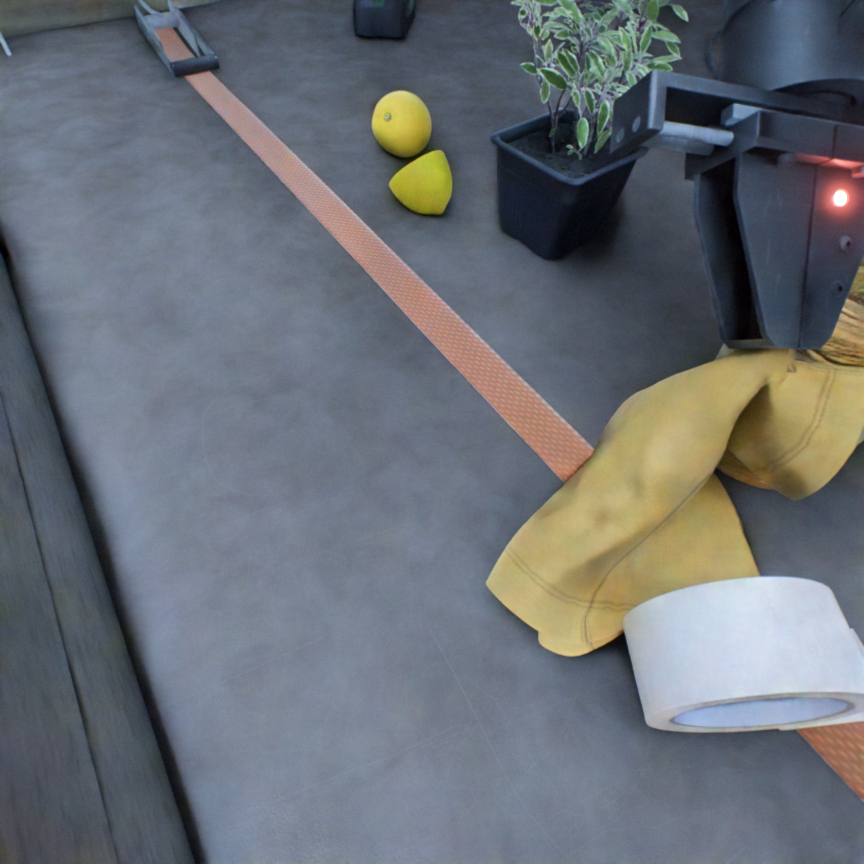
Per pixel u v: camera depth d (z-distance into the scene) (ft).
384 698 0.912
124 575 1.034
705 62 2.596
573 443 1.231
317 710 0.900
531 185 1.506
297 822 0.810
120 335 1.424
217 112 2.203
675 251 1.682
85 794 0.573
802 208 0.707
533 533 0.966
